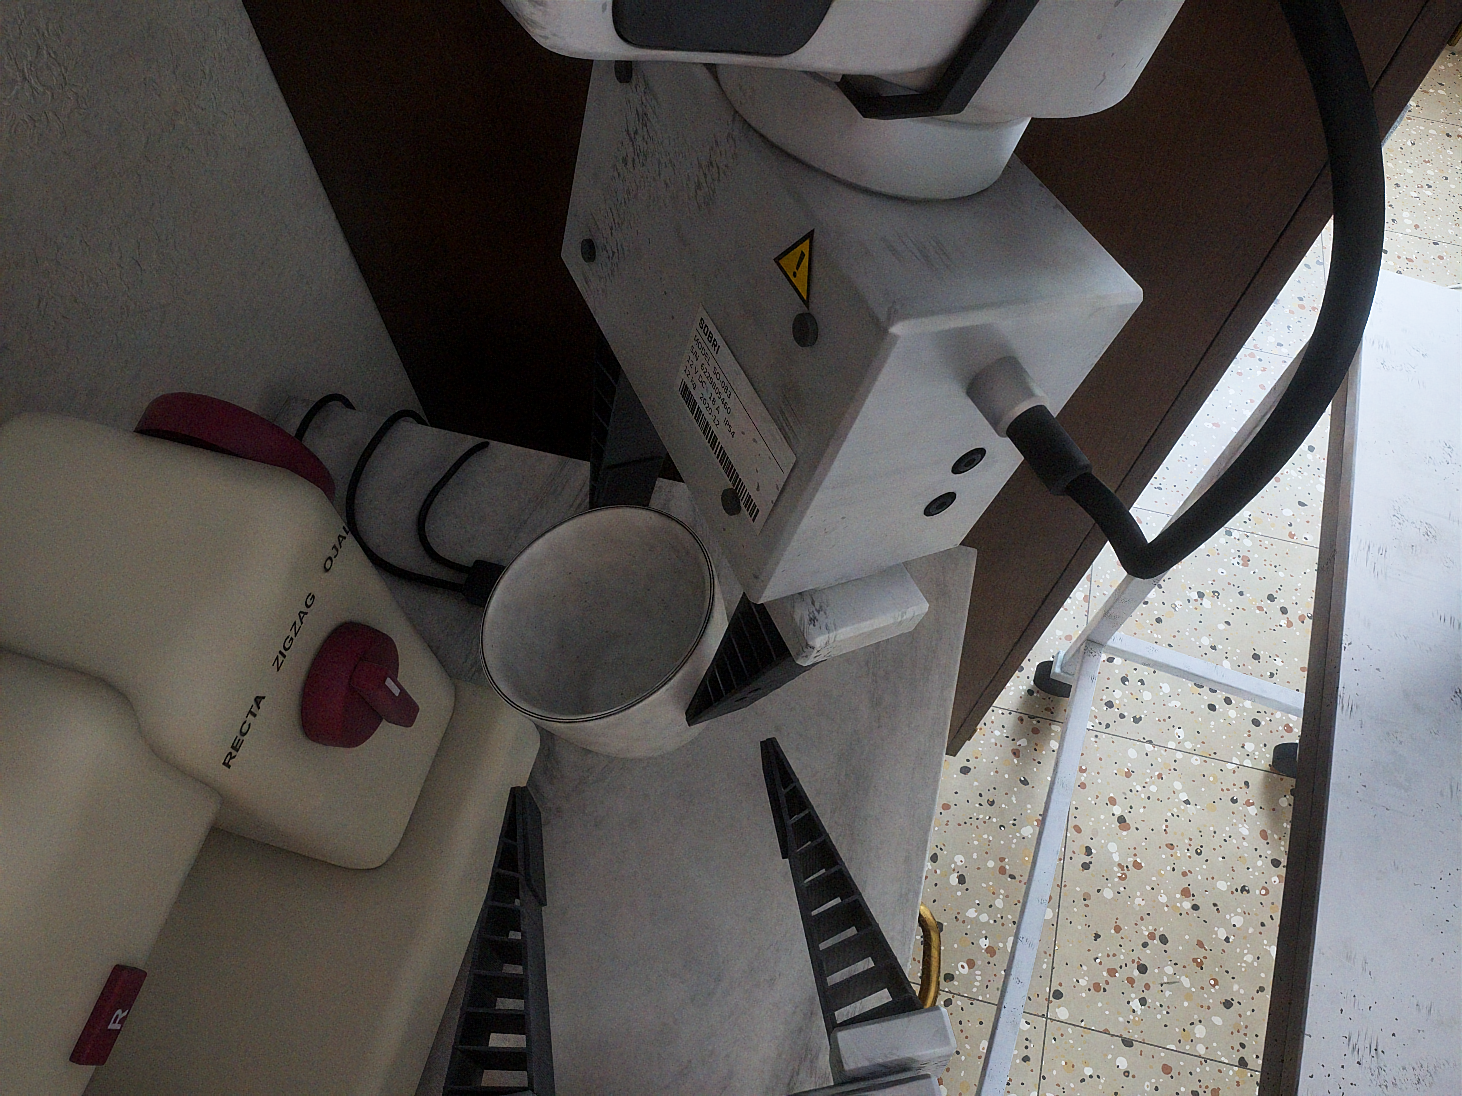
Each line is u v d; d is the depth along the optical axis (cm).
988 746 138.8
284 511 28.6
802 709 53.5
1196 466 162.1
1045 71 14.5
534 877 29.0
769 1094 44.4
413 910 41.5
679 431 22.7
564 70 51.9
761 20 12.8
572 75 52.1
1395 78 40.9
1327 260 185.5
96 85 45.3
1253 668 144.5
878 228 16.8
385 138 59.5
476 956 27.1
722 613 31.9
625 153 22.0
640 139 21.2
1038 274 17.3
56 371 47.1
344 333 72.0
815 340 17.1
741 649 26.7
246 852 42.6
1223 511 13.9
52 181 44.2
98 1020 25.4
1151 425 64.0
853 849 49.8
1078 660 125.4
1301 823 52.9
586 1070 44.9
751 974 46.9
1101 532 76.4
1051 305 16.9
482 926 27.6
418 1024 41.5
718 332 20.1
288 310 64.6
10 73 40.7
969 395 17.9
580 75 51.9
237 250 58.2
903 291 15.9
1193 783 136.1
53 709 23.9
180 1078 38.2
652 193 21.3
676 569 35.1
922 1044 24.4
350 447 62.0
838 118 16.5
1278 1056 46.9
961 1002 122.5
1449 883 48.6
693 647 29.8
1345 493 61.0
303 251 64.7
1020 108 14.9
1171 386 60.4
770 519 19.9
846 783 51.5
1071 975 123.9
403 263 69.7
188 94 51.2
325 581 30.6
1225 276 52.2
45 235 44.6
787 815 29.2
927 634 55.7
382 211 65.4
